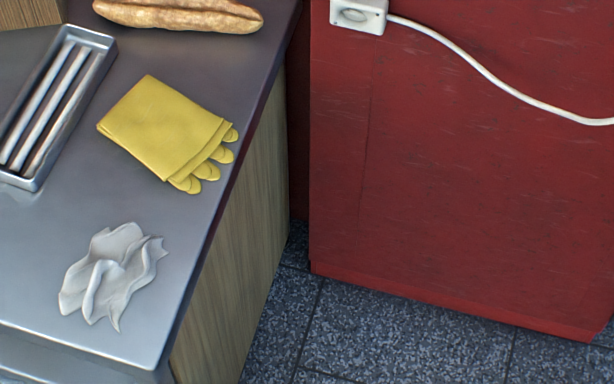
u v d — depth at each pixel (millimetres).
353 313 1969
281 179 1720
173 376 1444
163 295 1168
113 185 1246
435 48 1273
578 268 1645
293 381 1894
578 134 1336
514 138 1388
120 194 1239
